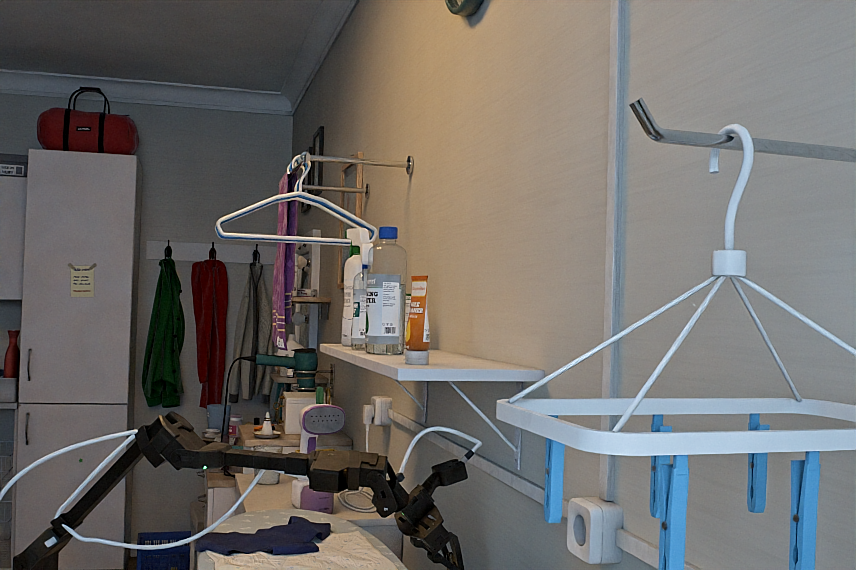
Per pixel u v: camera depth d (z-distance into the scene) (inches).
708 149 37.44
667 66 40.93
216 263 187.27
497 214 63.15
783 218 32.47
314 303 135.58
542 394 54.07
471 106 69.93
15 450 161.43
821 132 30.57
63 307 163.34
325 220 143.24
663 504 19.80
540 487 53.08
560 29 53.24
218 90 189.50
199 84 186.84
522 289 57.93
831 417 27.51
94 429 164.50
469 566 66.38
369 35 112.50
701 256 37.72
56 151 163.36
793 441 20.22
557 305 52.36
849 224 29.11
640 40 43.52
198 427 189.67
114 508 165.22
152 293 187.52
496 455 61.58
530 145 57.41
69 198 163.88
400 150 93.31
